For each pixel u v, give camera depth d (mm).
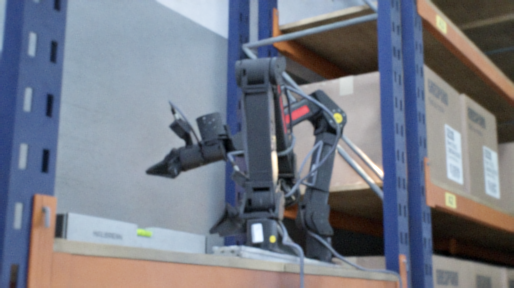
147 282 1061
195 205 2146
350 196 2402
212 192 2225
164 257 1097
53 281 909
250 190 1449
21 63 912
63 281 922
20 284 872
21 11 929
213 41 2325
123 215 1886
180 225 2076
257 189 1459
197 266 1163
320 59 2794
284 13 2744
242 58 2322
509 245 4186
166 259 1100
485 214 2583
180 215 2082
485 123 2737
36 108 924
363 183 2243
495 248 4399
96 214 1806
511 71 4806
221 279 1214
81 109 1805
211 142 1698
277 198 1447
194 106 2199
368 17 2088
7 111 905
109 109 1888
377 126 2293
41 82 936
